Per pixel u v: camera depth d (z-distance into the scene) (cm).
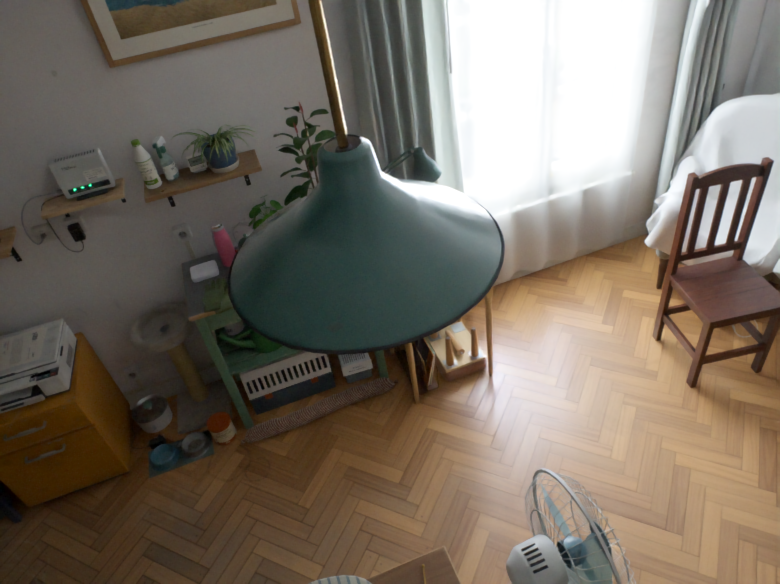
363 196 64.2
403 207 66.2
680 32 298.7
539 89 280.9
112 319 283.4
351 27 228.1
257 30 228.8
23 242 247.6
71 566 253.8
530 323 330.0
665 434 266.7
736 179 252.5
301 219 67.4
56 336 255.0
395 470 269.8
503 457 268.0
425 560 151.6
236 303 68.1
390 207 65.2
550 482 255.8
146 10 212.8
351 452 280.1
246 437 289.7
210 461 286.1
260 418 302.5
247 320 66.0
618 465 258.0
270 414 303.6
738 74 328.1
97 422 261.0
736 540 228.0
